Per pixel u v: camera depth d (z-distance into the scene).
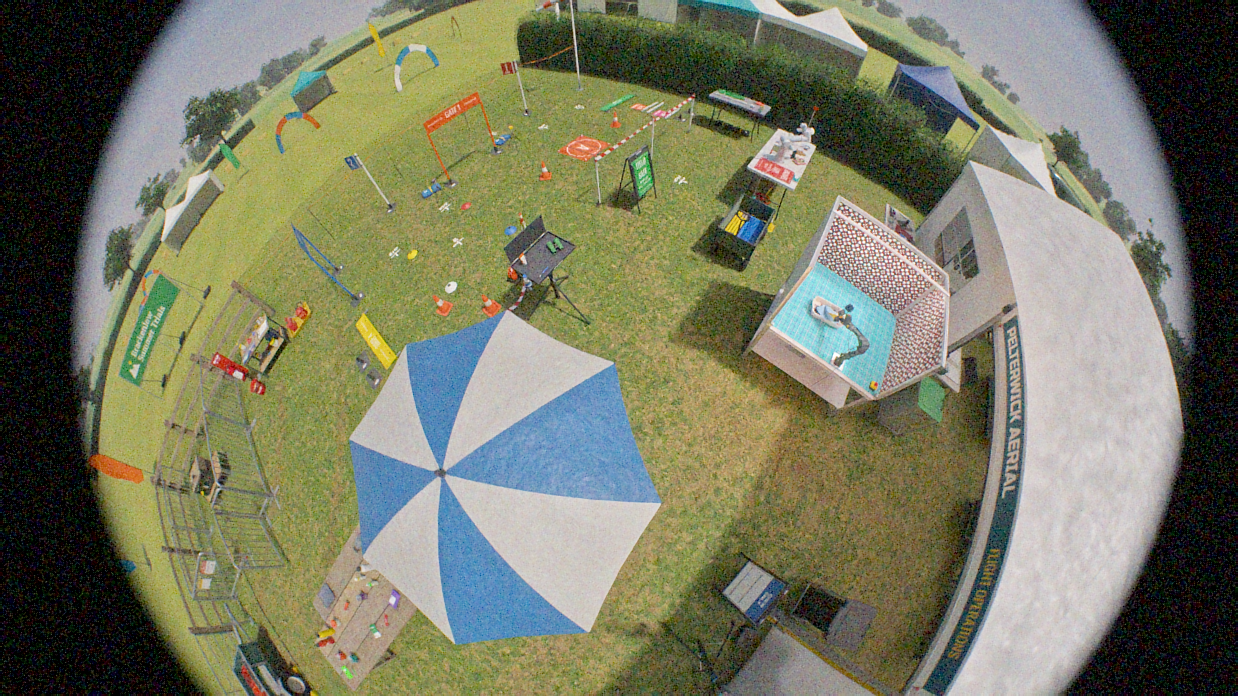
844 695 0.877
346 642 1.294
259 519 2.037
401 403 1.280
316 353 3.457
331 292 3.968
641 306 3.806
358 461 1.215
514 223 4.458
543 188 4.829
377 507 1.056
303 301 3.903
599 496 1.155
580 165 5.112
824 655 1.324
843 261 2.832
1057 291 1.146
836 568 2.401
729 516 2.751
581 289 3.912
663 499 2.843
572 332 3.646
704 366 3.468
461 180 5.058
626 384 3.374
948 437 2.942
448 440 1.129
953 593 0.828
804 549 2.530
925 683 0.492
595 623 2.258
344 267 4.203
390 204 4.761
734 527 2.698
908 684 0.585
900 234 3.565
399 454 1.115
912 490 2.695
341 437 2.943
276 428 2.860
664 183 4.871
